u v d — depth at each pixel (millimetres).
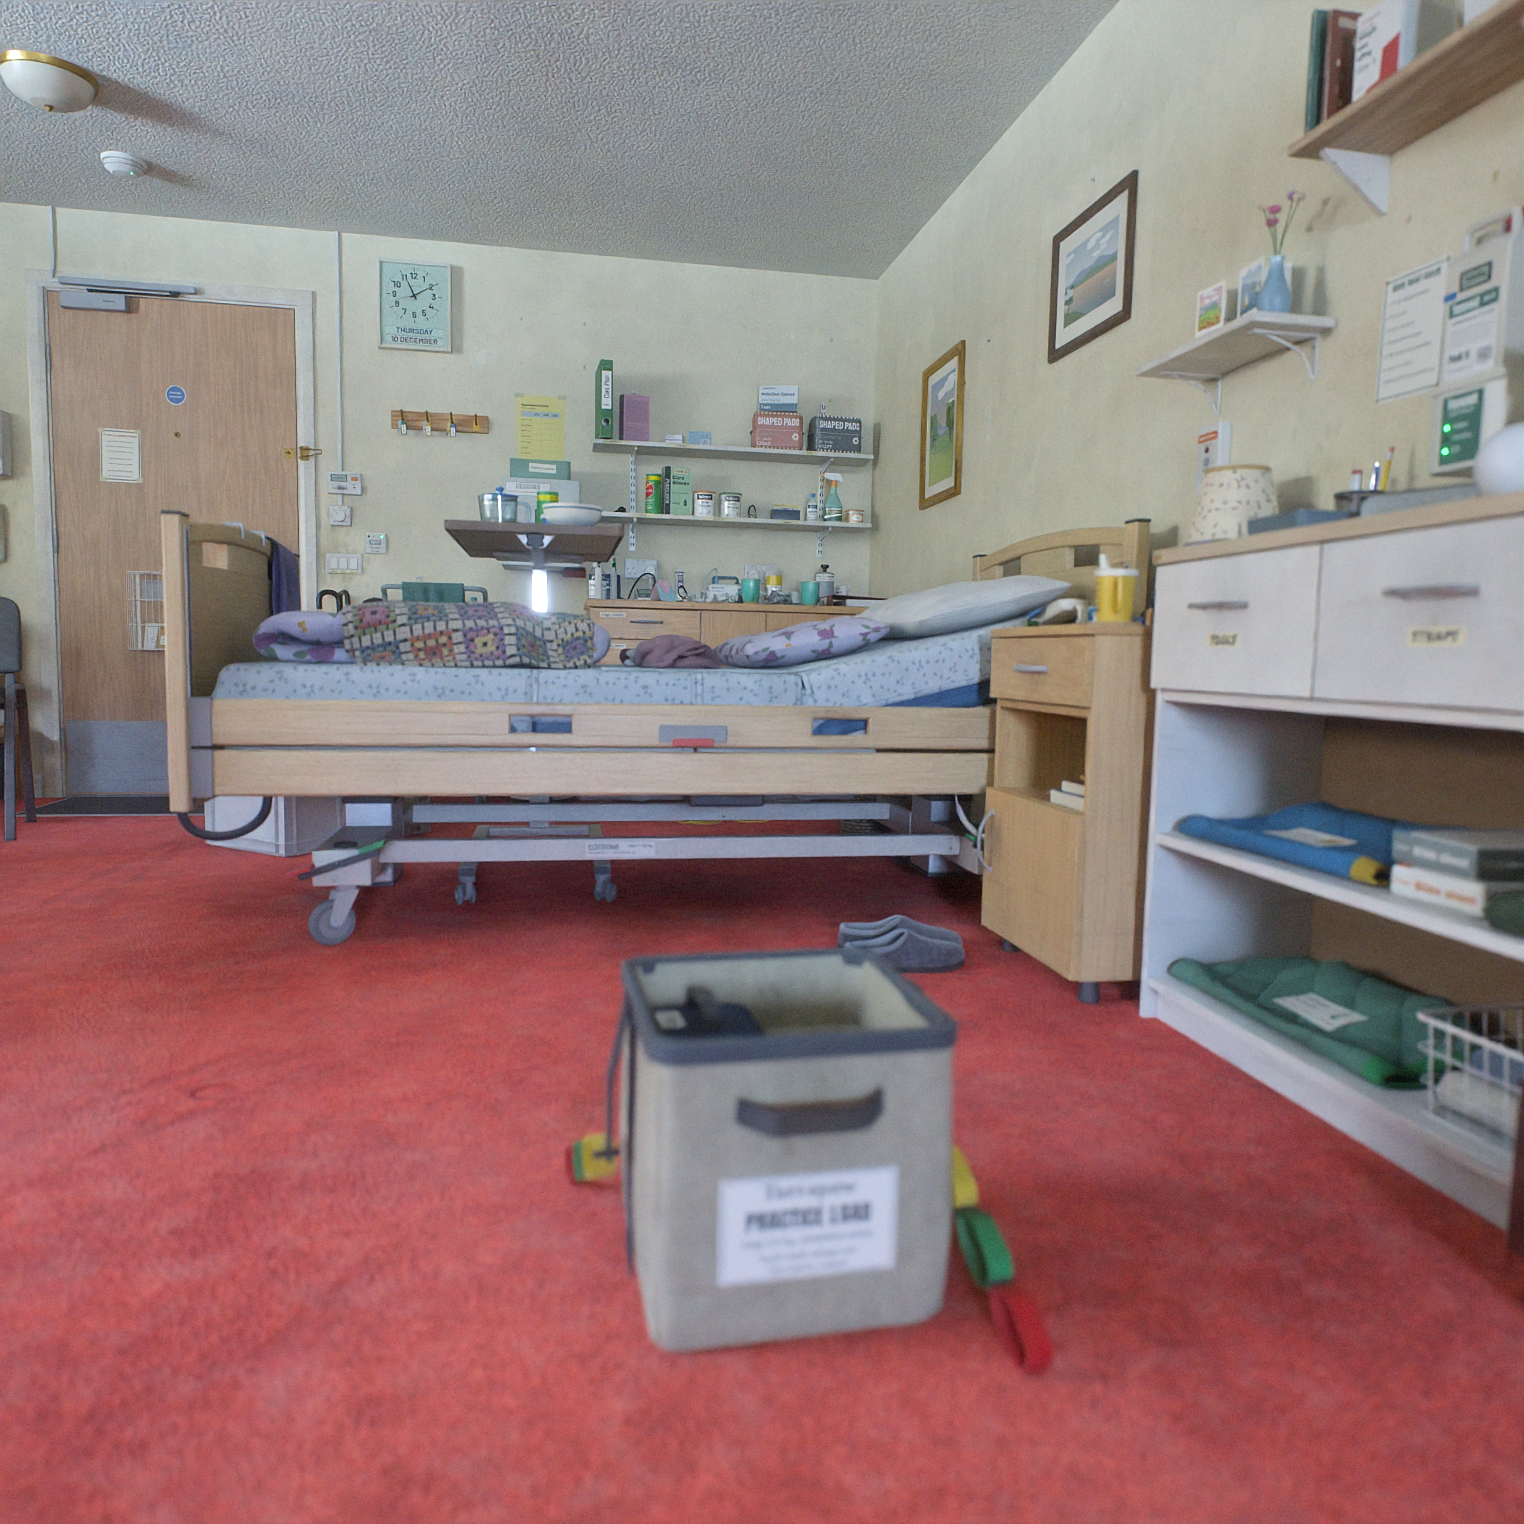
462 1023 1941
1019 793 2375
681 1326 1028
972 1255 1121
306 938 2481
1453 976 1765
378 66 3296
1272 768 2051
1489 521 1276
